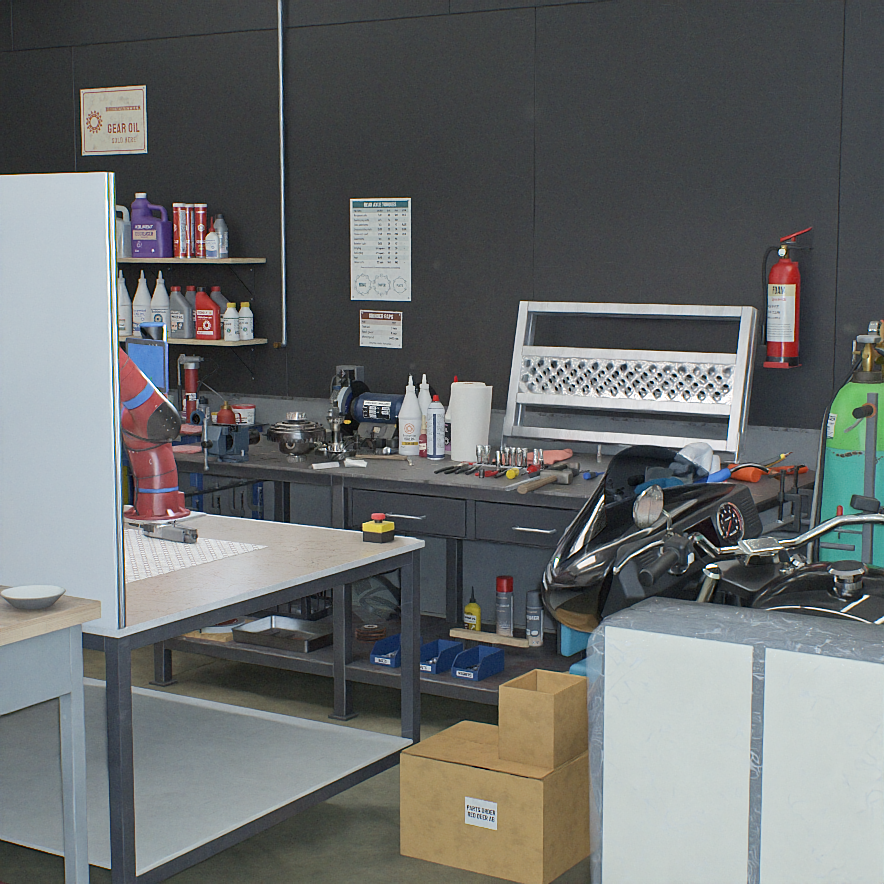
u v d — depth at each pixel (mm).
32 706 5179
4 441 3823
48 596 3555
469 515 5458
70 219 3637
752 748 2676
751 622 2752
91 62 7512
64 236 3653
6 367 3793
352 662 5845
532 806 4311
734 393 5757
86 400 3671
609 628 2794
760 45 5831
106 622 3712
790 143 5812
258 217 7099
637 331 6205
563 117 6273
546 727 4350
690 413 5850
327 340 6975
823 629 2703
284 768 4572
